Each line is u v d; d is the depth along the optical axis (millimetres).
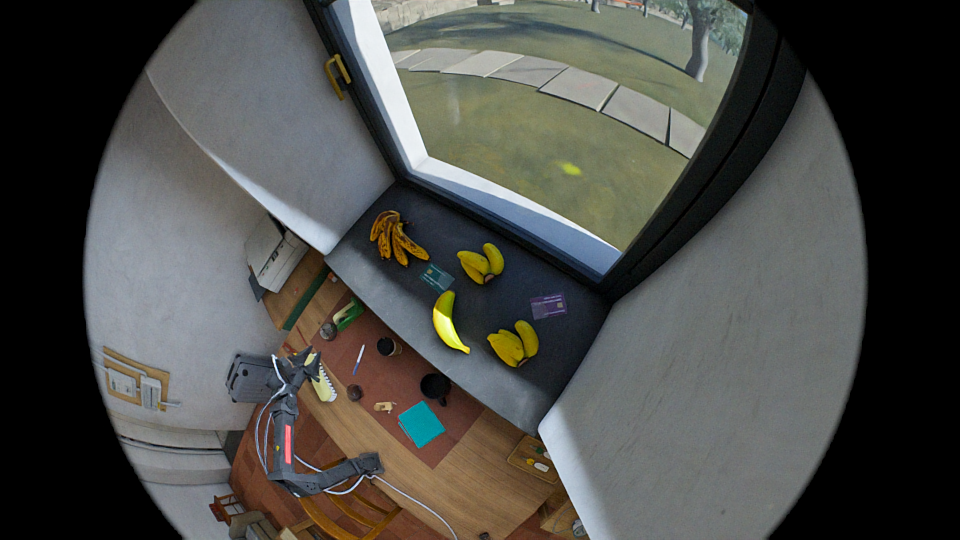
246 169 359
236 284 1085
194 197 609
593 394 321
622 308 456
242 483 1150
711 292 158
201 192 641
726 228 162
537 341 528
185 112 133
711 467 56
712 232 194
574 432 283
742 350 86
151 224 376
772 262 78
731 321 111
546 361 534
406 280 658
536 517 1050
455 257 663
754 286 95
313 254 1031
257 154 365
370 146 641
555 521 559
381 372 834
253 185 397
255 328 1344
